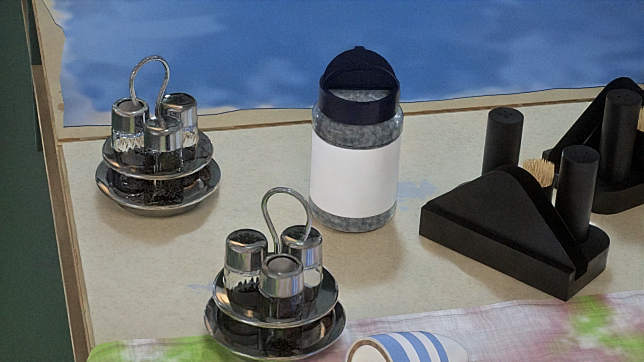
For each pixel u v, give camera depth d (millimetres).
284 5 1746
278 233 1372
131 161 1375
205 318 1233
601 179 1421
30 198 2799
